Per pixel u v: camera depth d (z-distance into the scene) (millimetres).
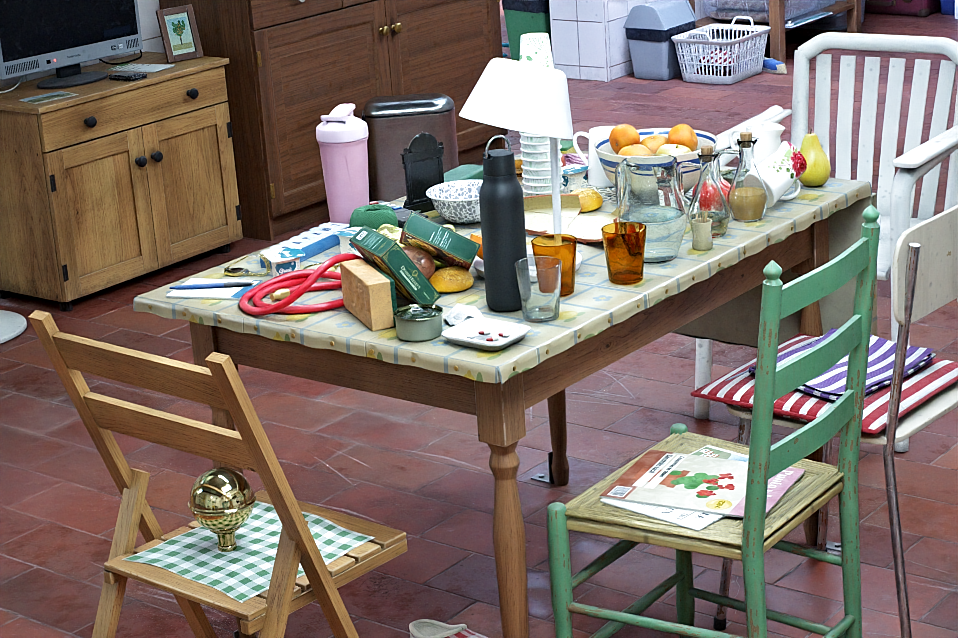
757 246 3483
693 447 3379
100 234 5931
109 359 2909
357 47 6685
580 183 3836
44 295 5909
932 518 4082
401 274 3165
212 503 3050
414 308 3100
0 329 5692
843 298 3919
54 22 5909
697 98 8215
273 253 3408
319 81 6559
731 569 3636
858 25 9234
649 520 3101
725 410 4754
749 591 2993
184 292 3382
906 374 3495
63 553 4212
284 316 3229
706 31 9267
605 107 8162
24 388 5261
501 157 3093
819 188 3777
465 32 7138
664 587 3471
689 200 3757
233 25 6327
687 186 3716
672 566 3949
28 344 5626
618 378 5022
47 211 5782
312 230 3631
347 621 2994
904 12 9733
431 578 3974
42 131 5692
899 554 3377
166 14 6194
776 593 3802
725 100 8135
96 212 5906
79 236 5867
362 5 6673
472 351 2996
